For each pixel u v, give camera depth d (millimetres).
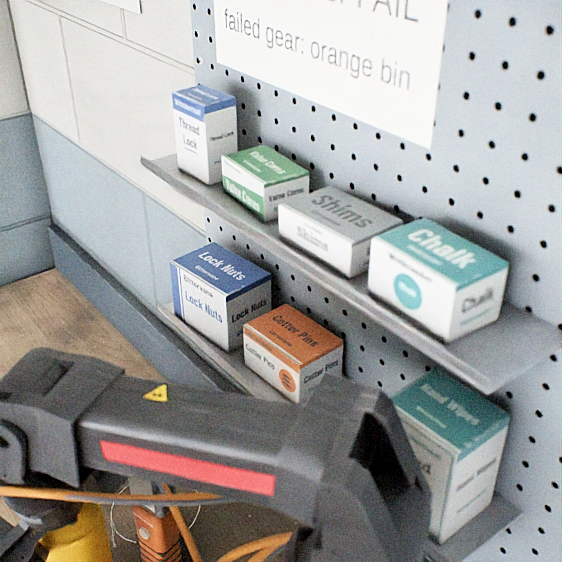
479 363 446
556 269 460
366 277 529
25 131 1271
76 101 1079
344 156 589
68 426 456
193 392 471
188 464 447
